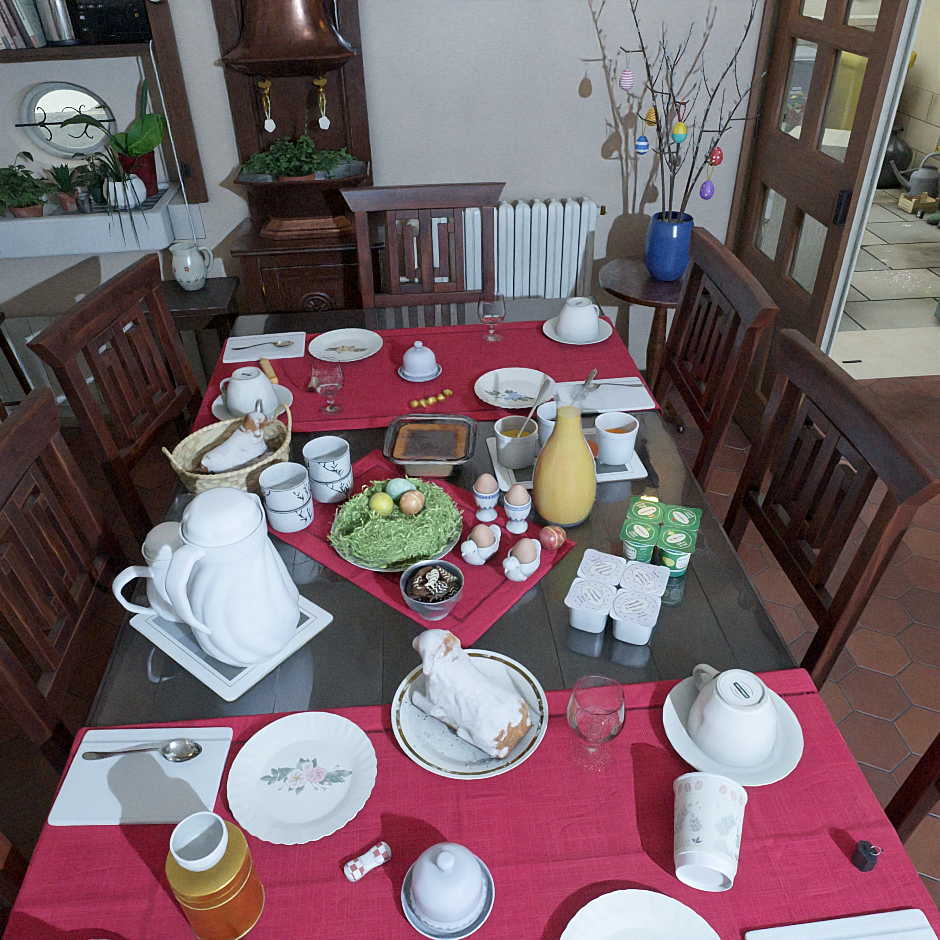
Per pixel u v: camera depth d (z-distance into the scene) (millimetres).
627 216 2961
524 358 2048
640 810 1008
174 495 1605
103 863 965
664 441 1728
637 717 1126
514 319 2268
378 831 994
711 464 1841
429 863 885
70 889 939
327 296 2699
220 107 2625
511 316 2285
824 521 1343
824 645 1319
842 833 973
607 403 1836
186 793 1034
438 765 1048
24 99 2901
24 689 1151
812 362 1387
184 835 850
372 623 1301
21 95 2866
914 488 1110
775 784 1033
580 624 1261
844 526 1289
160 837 992
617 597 1254
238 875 840
